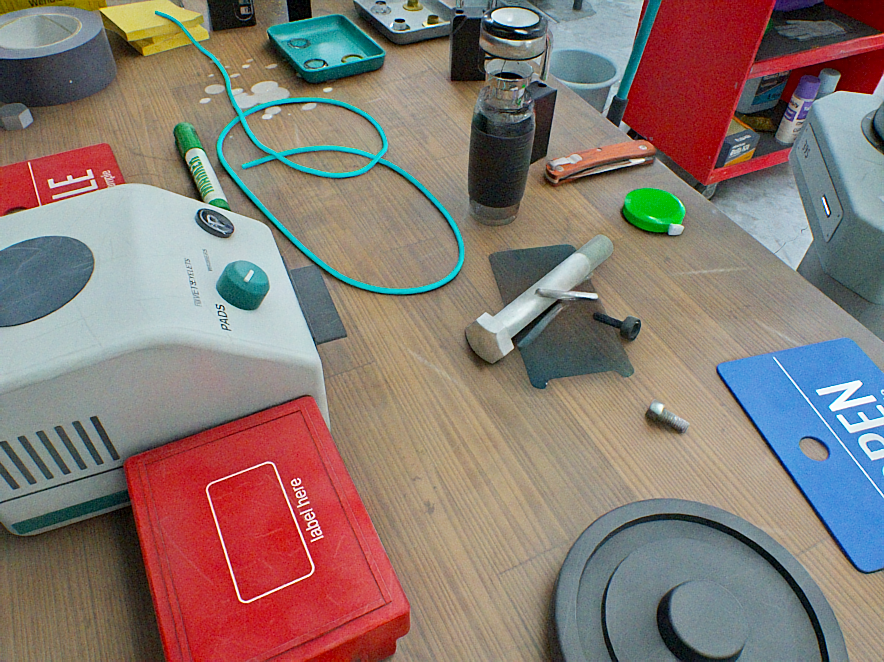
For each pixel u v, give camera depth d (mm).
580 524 373
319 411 346
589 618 321
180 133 594
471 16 672
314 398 359
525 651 326
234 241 378
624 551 345
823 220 732
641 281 512
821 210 741
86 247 328
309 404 348
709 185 2131
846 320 492
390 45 770
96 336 290
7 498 321
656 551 340
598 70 2357
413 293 491
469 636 330
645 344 468
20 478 316
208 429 336
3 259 325
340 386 432
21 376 279
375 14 817
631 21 3200
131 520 364
